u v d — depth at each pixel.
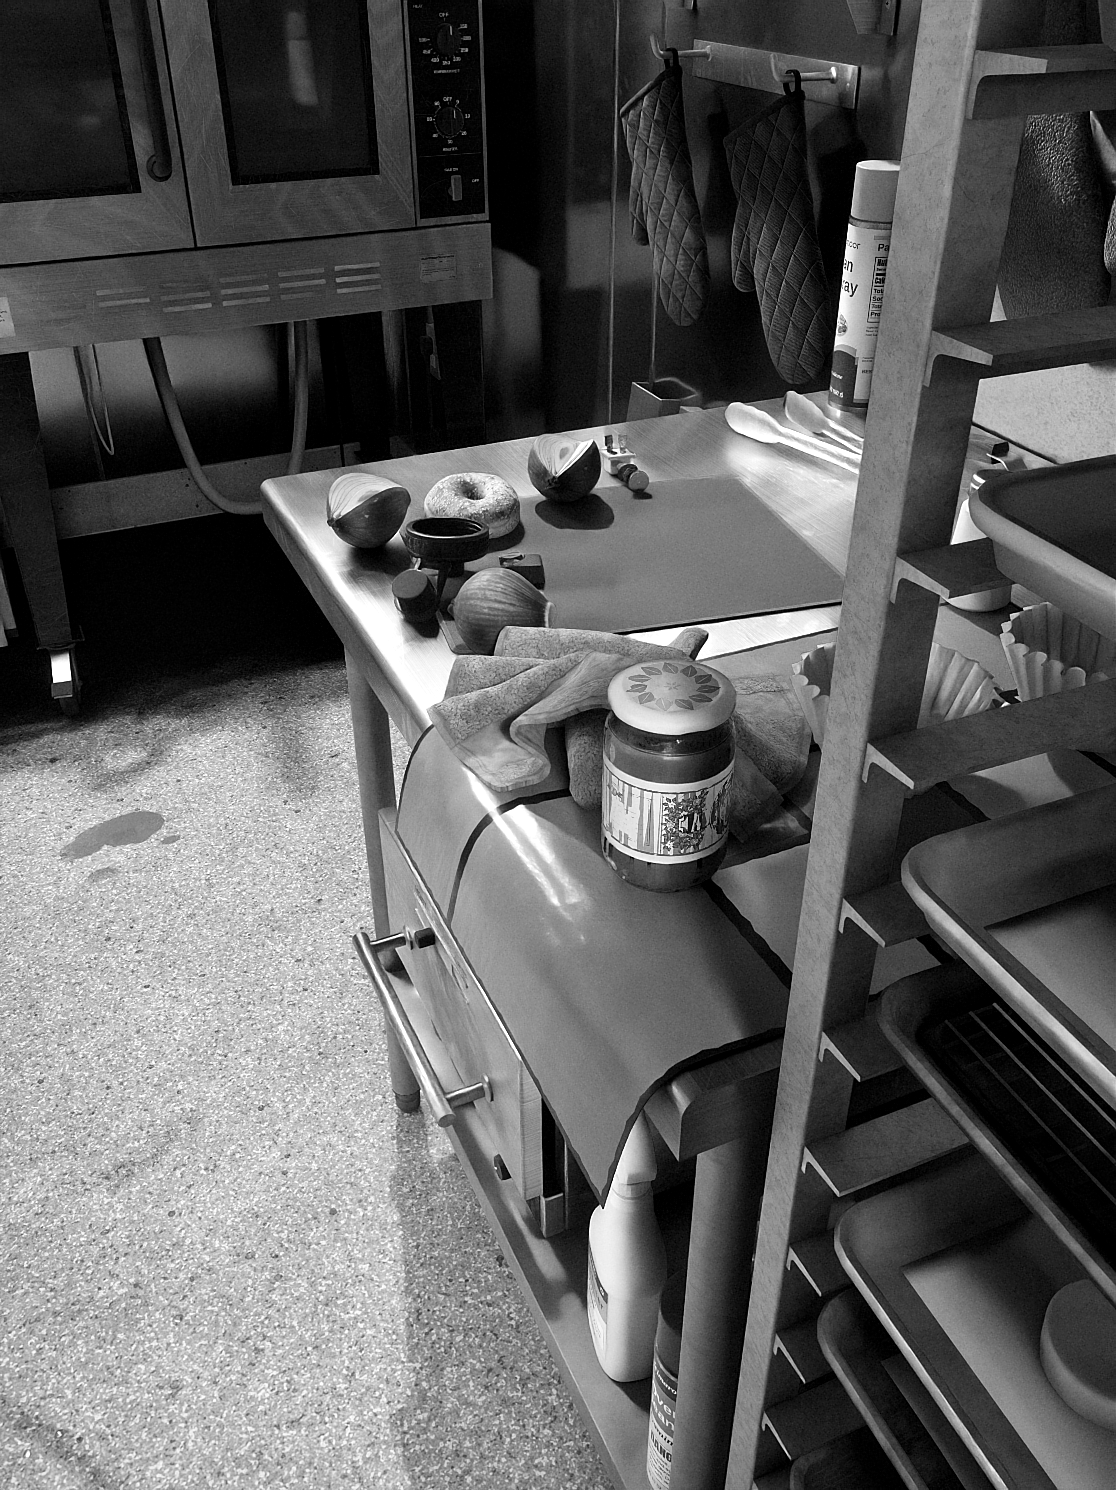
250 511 3.431
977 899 0.516
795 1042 0.585
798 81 1.512
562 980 0.714
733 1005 0.672
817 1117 0.597
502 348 2.725
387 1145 1.709
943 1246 0.643
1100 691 0.510
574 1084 0.694
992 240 0.387
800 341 1.602
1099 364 1.284
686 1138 0.637
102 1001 1.933
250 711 2.625
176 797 2.373
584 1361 1.173
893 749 0.475
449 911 0.845
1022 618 0.904
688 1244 1.275
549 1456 1.368
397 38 2.186
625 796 0.711
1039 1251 0.640
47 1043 1.862
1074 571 0.372
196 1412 1.408
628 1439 1.113
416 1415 1.405
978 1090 0.514
